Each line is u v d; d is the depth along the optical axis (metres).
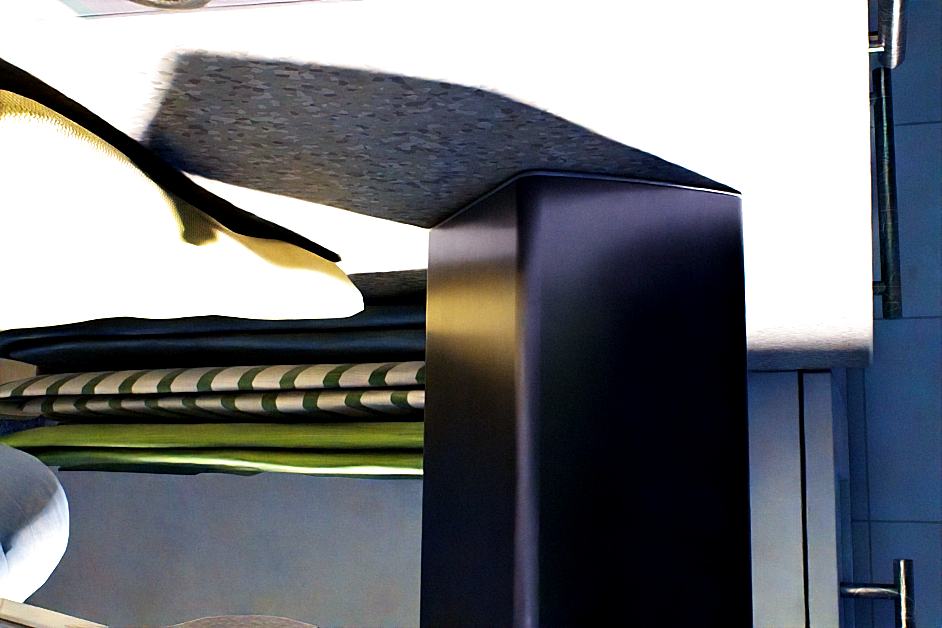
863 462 1.124
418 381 0.448
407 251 0.380
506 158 0.274
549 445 0.271
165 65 0.216
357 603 0.785
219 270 0.339
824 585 0.692
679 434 0.281
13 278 0.347
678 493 0.278
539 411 0.272
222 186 0.302
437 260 0.335
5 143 0.212
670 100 0.232
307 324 0.471
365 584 0.785
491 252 0.296
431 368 0.333
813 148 0.263
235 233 0.325
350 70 0.218
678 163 0.276
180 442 0.485
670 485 0.278
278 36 0.202
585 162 0.276
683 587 0.275
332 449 0.472
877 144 0.748
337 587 0.791
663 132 0.253
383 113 0.243
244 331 0.496
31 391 0.515
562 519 0.269
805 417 0.711
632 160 0.274
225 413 0.504
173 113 0.244
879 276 1.147
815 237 0.352
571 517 0.269
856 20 0.193
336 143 0.264
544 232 0.279
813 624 0.691
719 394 0.287
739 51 0.206
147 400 0.500
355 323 0.463
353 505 0.797
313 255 0.365
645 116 0.242
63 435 0.509
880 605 1.099
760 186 0.295
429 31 0.199
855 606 1.106
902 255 1.143
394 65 0.215
